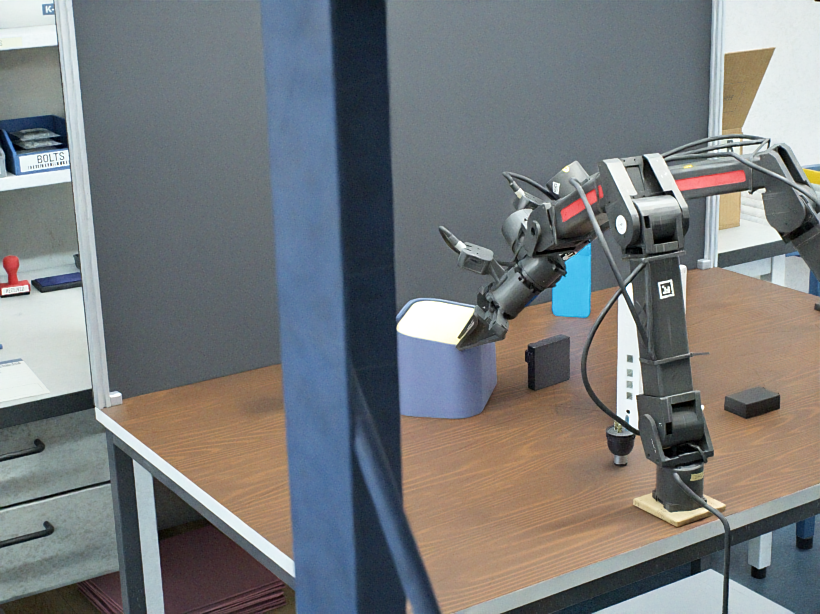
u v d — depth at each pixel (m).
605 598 3.519
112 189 2.249
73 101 2.166
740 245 3.252
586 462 2.045
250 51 2.323
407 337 2.200
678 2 2.793
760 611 2.983
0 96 3.095
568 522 1.862
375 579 0.445
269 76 0.385
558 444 2.110
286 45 0.373
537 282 2.122
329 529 0.404
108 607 3.114
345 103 0.400
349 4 0.393
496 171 2.648
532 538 1.821
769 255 3.283
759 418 2.184
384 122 0.408
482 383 2.240
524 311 2.736
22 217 3.183
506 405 2.267
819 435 2.114
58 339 2.741
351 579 0.397
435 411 2.222
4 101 3.102
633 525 1.848
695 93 2.872
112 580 3.176
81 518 2.559
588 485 1.970
